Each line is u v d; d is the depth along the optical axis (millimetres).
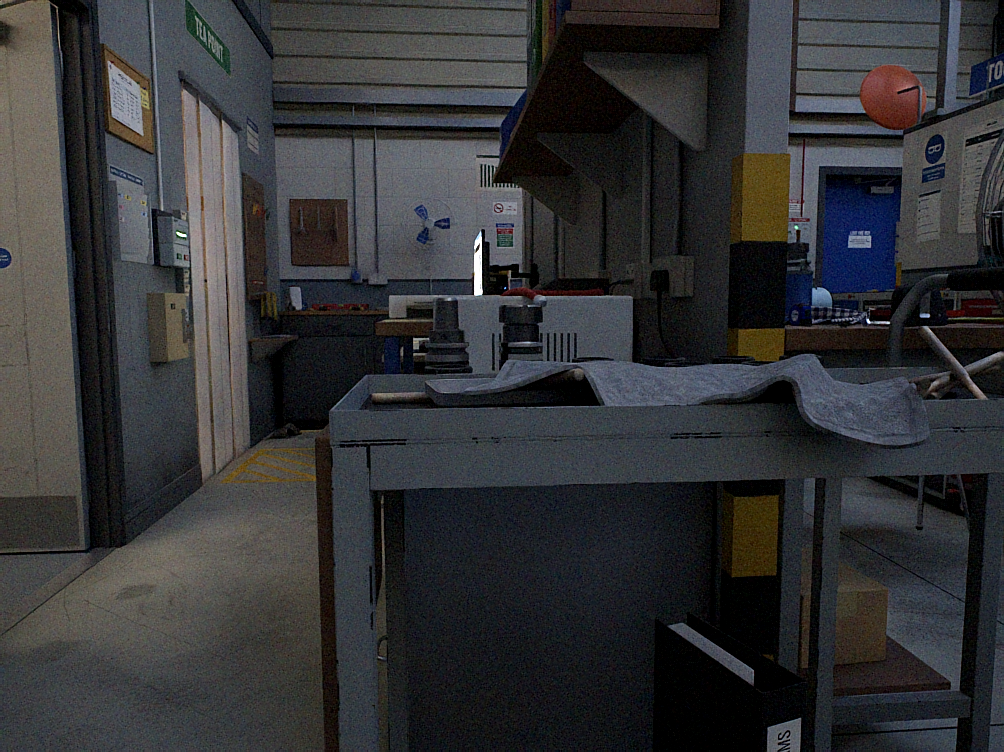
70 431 2698
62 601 2300
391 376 835
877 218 6309
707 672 999
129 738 1571
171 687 1780
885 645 1516
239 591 2374
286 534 2961
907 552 2715
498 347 1351
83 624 2134
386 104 5631
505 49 5736
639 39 1289
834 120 6037
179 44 3542
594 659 1369
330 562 605
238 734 1584
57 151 2598
